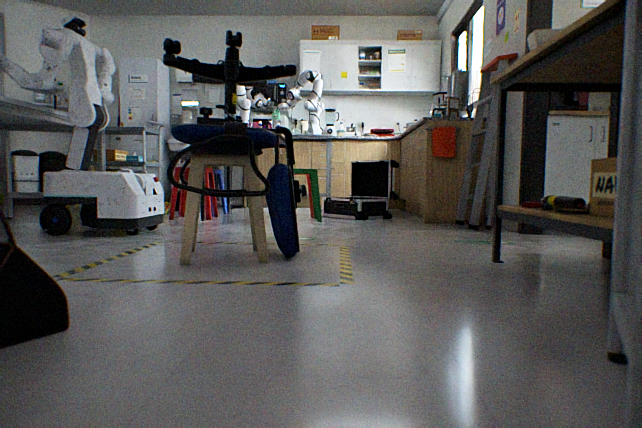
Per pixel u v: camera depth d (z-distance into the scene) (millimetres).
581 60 1658
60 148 6254
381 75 6017
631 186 893
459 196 4064
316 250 2361
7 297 944
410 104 6325
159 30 6387
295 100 5574
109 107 6481
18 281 964
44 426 654
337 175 5853
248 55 6367
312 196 4327
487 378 837
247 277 1680
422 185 4233
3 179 3804
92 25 6415
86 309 1241
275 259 2073
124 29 6403
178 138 1944
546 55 1589
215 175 6119
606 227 1219
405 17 6247
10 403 720
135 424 663
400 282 1632
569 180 3645
